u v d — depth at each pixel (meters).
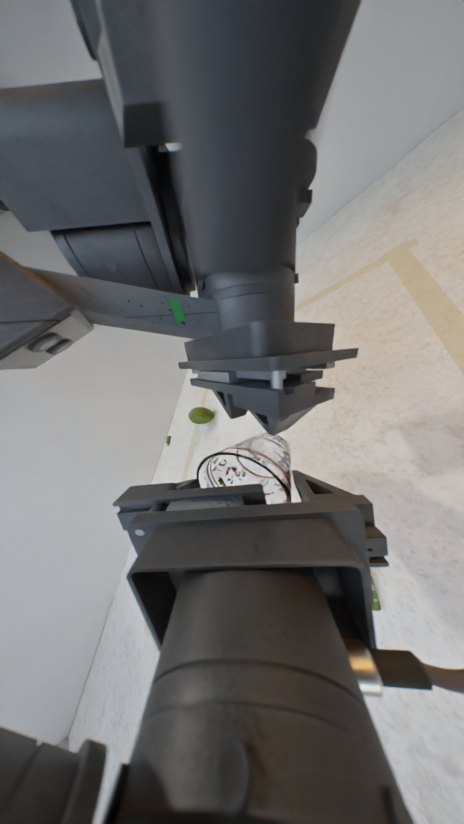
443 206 0.308
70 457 0.526
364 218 0.440
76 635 0.446
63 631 0.435
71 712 0.412
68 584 0.459
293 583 0.058
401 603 0.168
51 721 0.392
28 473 0.464
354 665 0.054
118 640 0.418
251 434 0.399
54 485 0.489
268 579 0.057
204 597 0.055
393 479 0.208
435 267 0.274
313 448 0.288
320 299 0.427
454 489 0.175
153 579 0.075
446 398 0.205
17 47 0.356
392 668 0.054
